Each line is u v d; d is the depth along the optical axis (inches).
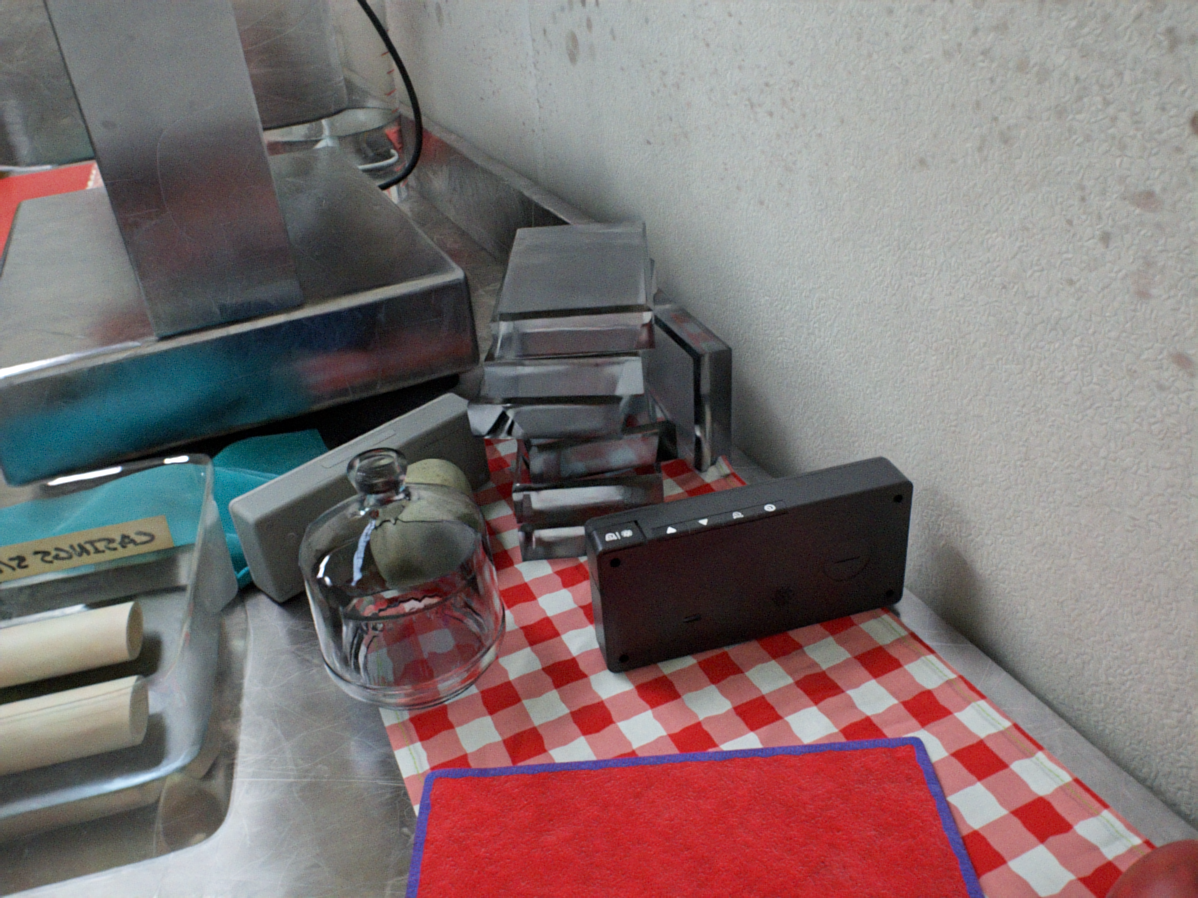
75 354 24.91
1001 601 18.44
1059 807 15.49
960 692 17.76
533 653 19.56
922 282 18.03
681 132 24.90
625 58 26.65
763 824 15.57
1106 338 14.59
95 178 52.16
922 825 15.32
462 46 39.84
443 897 14.89
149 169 23.50
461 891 14.95
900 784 16.01
